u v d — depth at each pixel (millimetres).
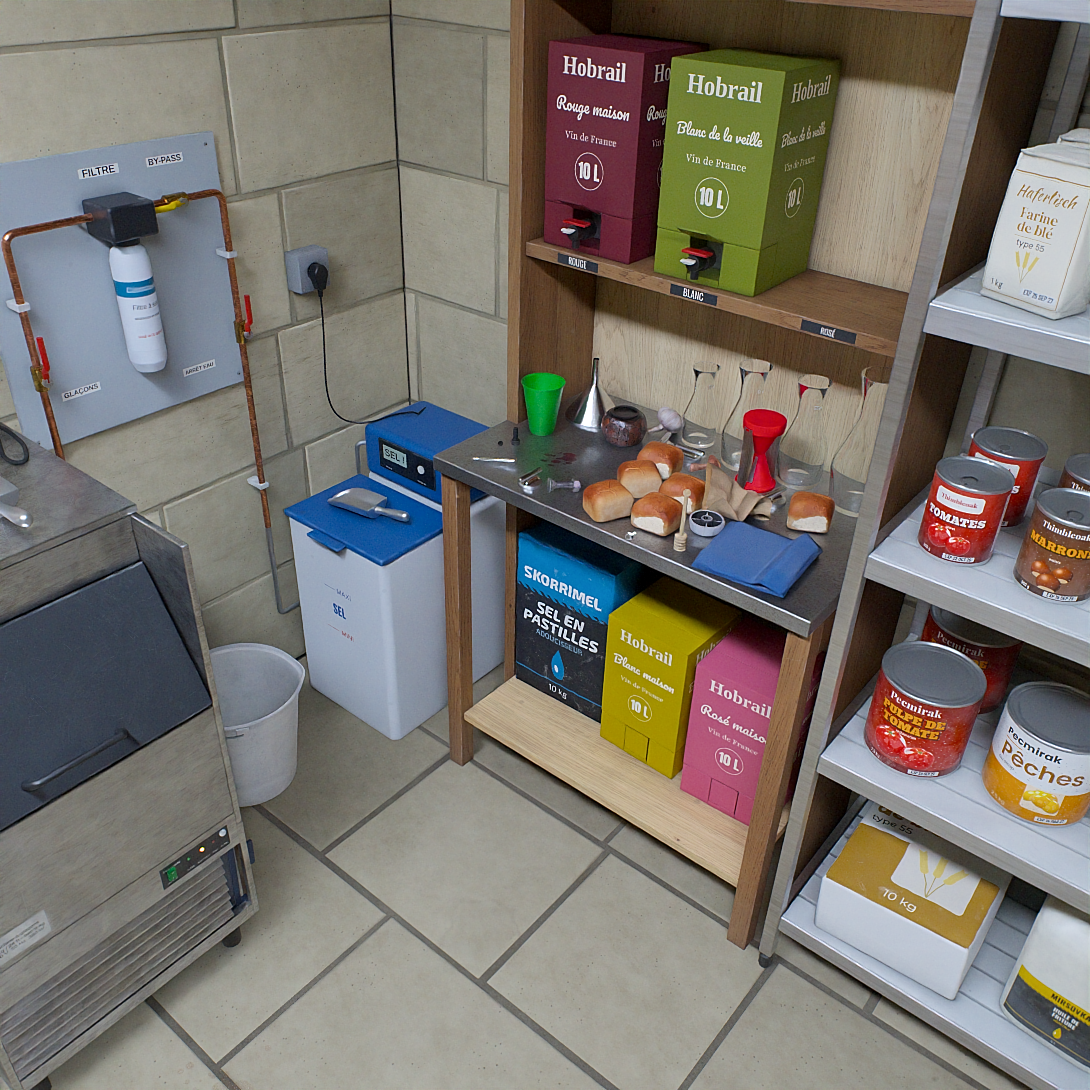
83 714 1453
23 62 1618
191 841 1675
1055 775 1438
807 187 1627
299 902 2009
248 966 1887
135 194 1826
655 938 1962
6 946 1453
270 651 2264
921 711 1500
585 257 1770
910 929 1668
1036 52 1349
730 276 1625
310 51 2015
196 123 1884
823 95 1556
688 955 1933
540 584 2156
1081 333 1123
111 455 1999
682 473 1764
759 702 1840
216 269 2012
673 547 1657
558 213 1791
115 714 1483
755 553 1633
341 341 2357
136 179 1818
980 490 1315
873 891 1714
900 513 1517
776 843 2168
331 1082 1708
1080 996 1538
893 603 1856
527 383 1968
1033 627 1290
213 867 1743
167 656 1545
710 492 1742
